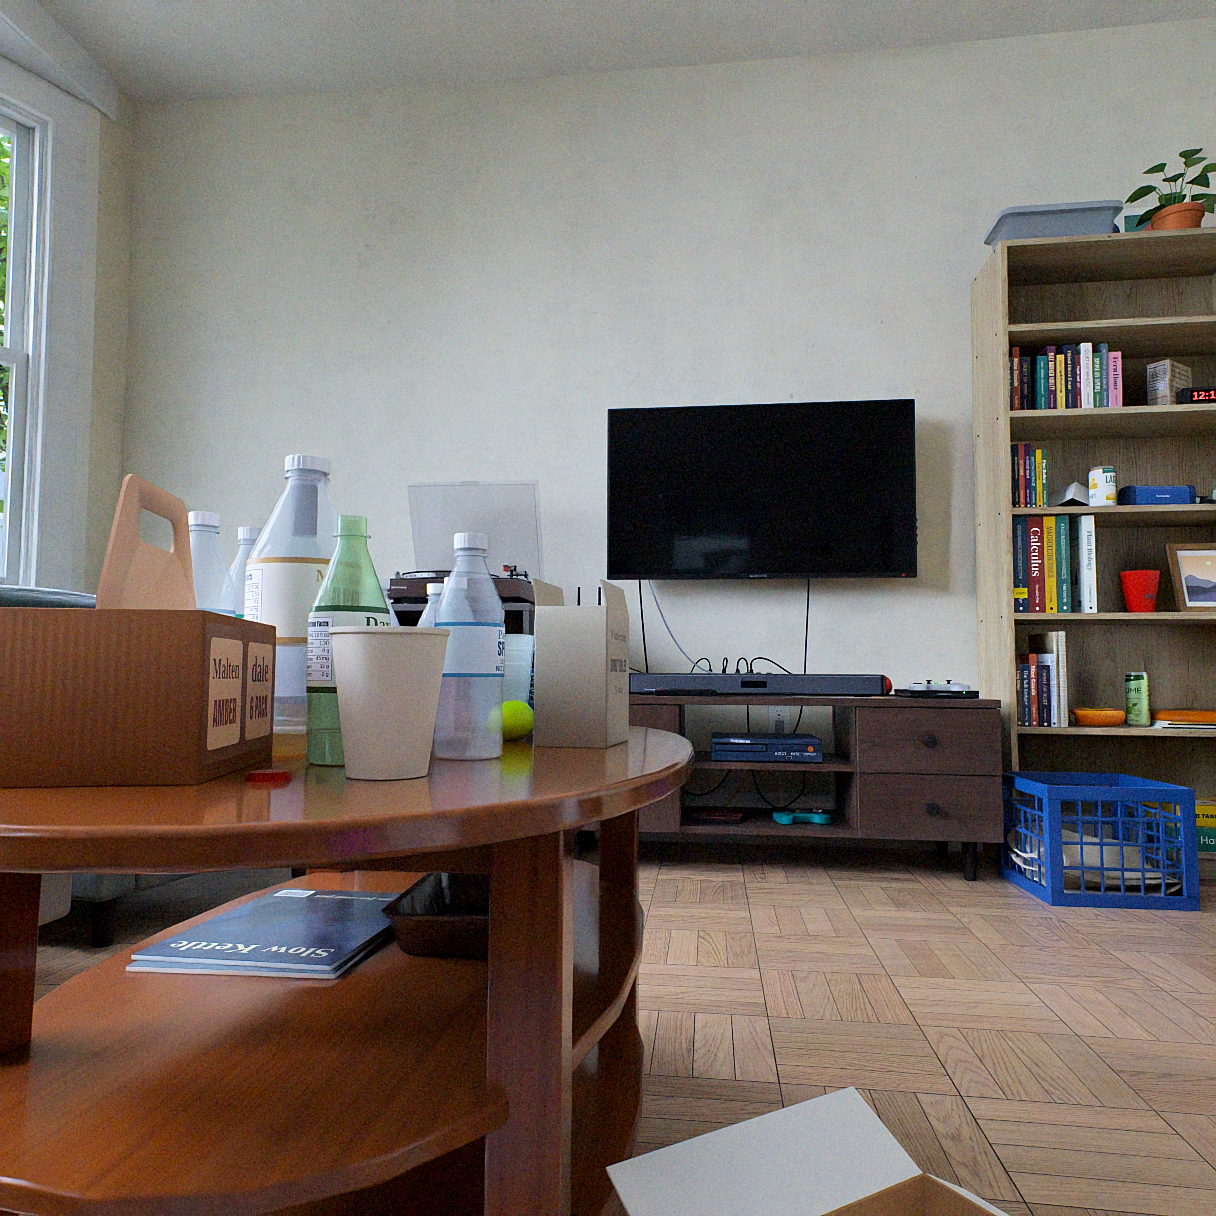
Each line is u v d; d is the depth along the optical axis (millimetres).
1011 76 2920
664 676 2510
